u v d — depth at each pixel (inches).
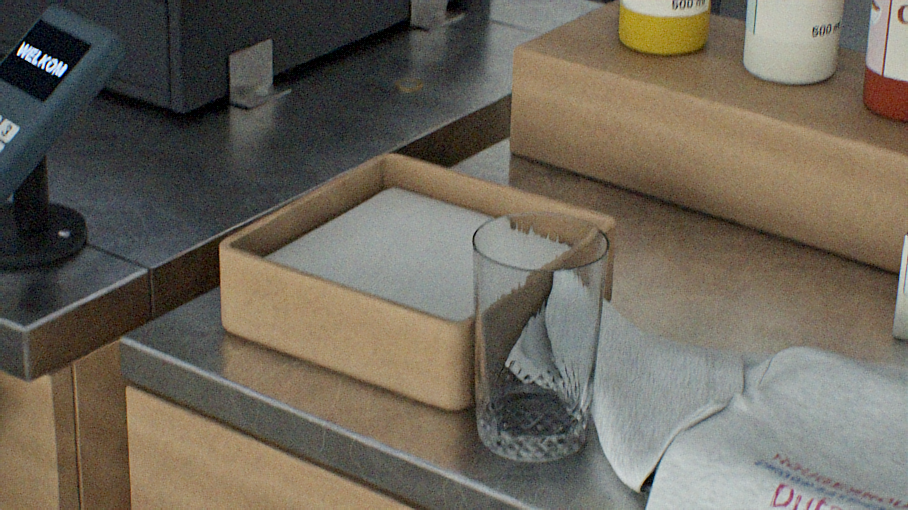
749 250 59.08
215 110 67.09
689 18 62.23
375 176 58.12
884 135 57.81
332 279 53.47
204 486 53.80
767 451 46.28
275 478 52.08
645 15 62.24
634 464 47.67
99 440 57.56
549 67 62.57
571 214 55.65
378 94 68.57
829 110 59.30
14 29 69.45
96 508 58.25
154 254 58.02
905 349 54.21
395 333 50.81
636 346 52.22
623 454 48.20
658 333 54.67
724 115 59.50
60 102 56.18
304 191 61.86
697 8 62.22
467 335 49.97
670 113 60.56
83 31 57.09
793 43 60.23
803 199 58.89
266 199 61.31
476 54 71.93
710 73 61.58
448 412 50.91
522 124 63.89
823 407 48.10
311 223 56.16
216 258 59.38
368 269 54.00
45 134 56.16
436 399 50.82
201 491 53.94
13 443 57.35
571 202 61.61
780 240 59.69
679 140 60.69
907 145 57.24
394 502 49.92
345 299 51.32
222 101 67.75
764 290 56.95
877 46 58.23
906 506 44.63
